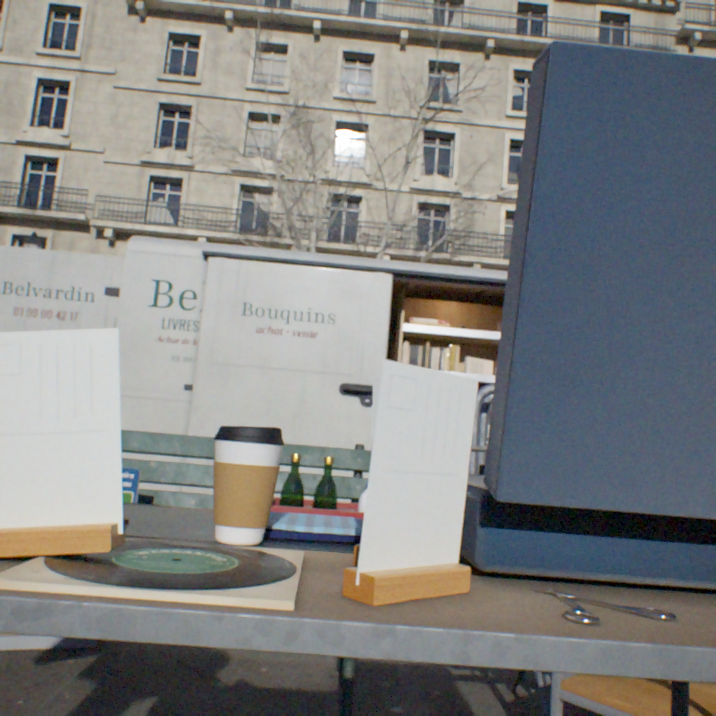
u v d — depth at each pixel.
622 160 0.457
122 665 2.250
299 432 3.566
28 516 0.464
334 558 0.570
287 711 1.984
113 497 0.467
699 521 0.540
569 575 0.531
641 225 0.463
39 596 0.369
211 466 2.338
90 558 0.452
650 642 0.381
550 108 0.452
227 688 2.124
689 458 0.484
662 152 0.457
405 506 0.452
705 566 0.535
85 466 0.468
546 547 0.531
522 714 2.115
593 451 0.481
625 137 0.455
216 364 3.590
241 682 2.186
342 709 1.887
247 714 1.939
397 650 0.371
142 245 3.703
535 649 0.375
